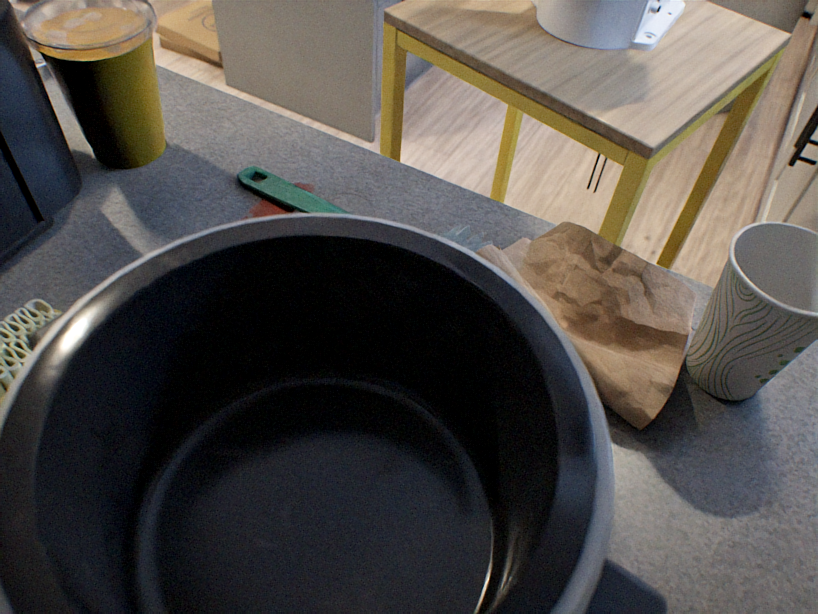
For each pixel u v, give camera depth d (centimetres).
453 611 31.6
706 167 105.5
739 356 42.9
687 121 74.4
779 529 40.9
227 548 33.0
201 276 31.6
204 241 31.4
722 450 44.3
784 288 45.2
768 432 45.4
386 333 36.7
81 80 51.7
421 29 84.6
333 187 59.6
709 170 105.4
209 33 237.5
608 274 48.1
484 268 31.3
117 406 30.6
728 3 203.9
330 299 35.5
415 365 37.5
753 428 45.6
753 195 208.6
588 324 49.0
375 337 37.2
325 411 38.3
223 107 66.7
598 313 48.5
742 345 42.1
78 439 27.8
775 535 40.7
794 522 41.3
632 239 192.1
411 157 211.3
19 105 45.7
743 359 42.9
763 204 177.1
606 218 80.1
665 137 71.9
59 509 25.3
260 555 32.8
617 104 75.6
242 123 65.1
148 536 33.1
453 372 35.6
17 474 23.4
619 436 44.6
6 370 41.7
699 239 193.7
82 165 59.6
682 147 223.2
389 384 39.5
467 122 225.6
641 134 72.0
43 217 51.2
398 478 35.9
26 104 46.2
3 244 48.8
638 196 76.9
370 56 192.3
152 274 29.9
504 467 33.5
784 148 188.2
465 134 221.0
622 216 78.3
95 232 54.2
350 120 212.8
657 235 193.8
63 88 53.2
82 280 50.8
